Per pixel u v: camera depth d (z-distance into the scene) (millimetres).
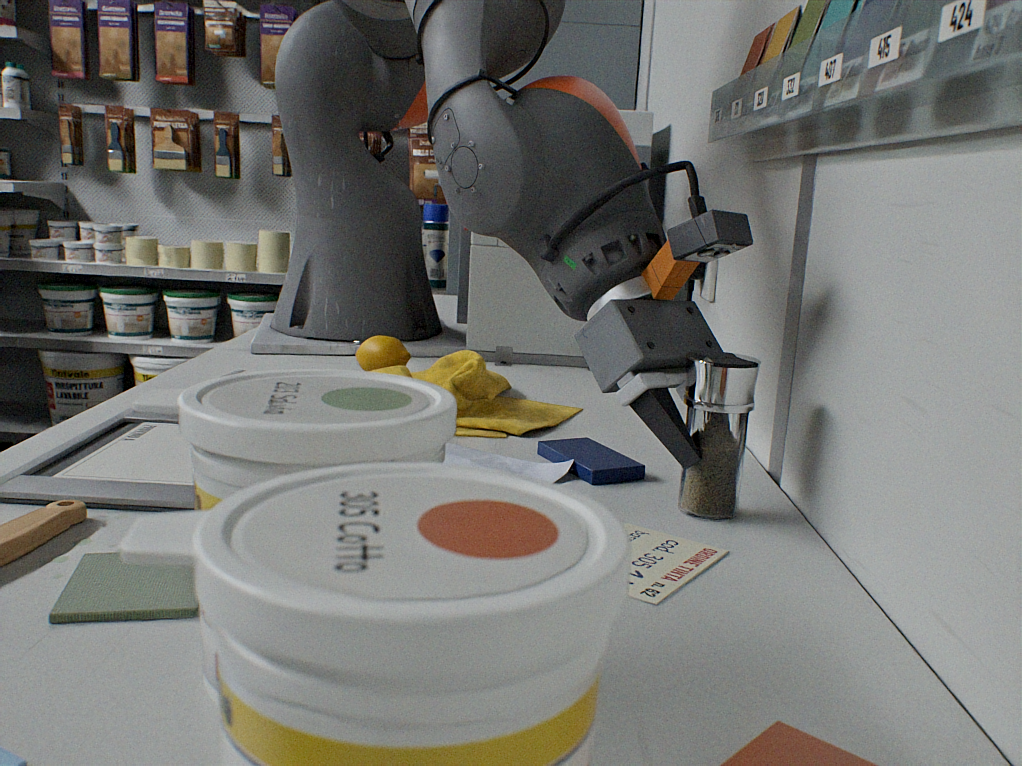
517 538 253
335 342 1223
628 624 494
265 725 222
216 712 393
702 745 388
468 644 204
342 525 256
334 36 1186
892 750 392
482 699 213
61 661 427
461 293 1548
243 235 3794
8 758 350
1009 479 407
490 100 693
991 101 426
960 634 444
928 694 439
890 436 541
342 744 214
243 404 386
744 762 364
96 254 3443
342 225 1232
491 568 232
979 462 435
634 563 573
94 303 3576
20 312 3845
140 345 3445
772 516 678
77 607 469
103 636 452
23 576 513
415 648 202
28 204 3756
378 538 248
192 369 1079
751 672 450
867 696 434
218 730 380
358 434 354
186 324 3470
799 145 733
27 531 540
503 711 218
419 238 1304
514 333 1216
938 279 489
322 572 225
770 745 376
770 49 796
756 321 871
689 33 1365
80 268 3424
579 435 876
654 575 556
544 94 718
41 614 471
